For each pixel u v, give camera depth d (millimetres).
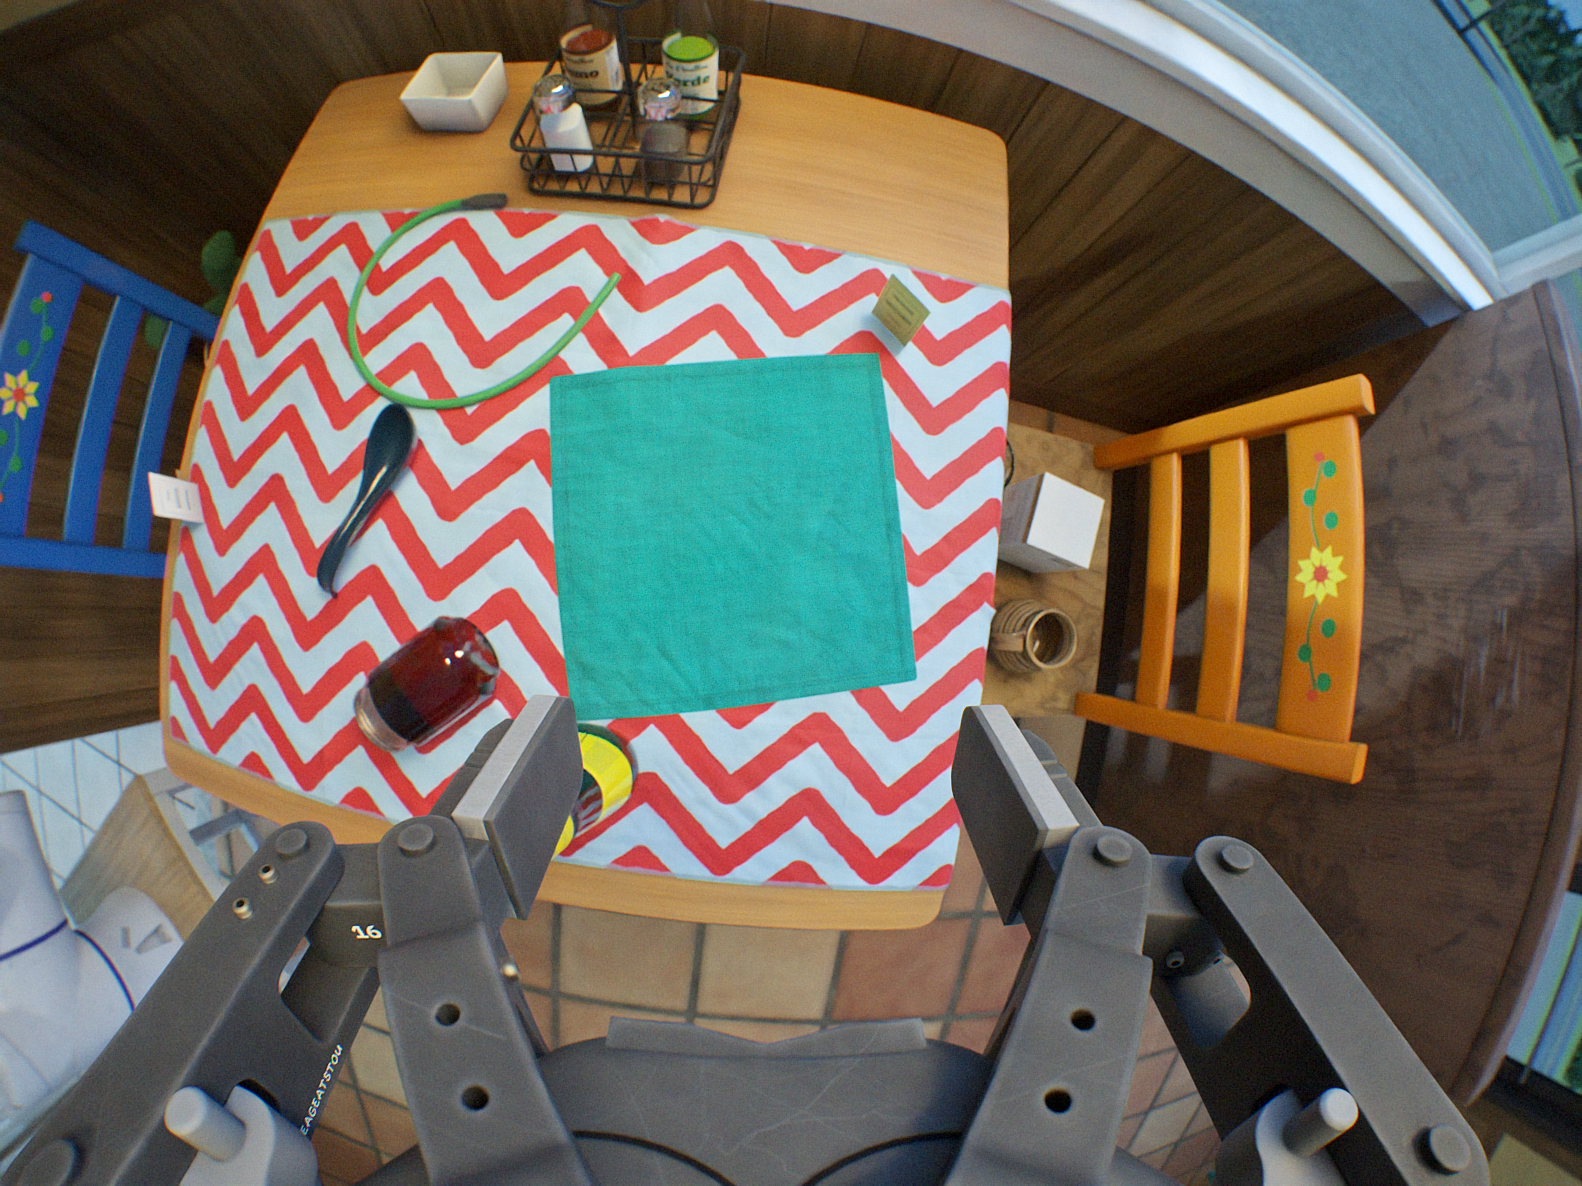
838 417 433
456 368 391
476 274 397
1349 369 647
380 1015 937
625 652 397
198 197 570
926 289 454
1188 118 416
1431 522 499
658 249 414
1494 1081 633
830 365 435
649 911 387
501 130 407
